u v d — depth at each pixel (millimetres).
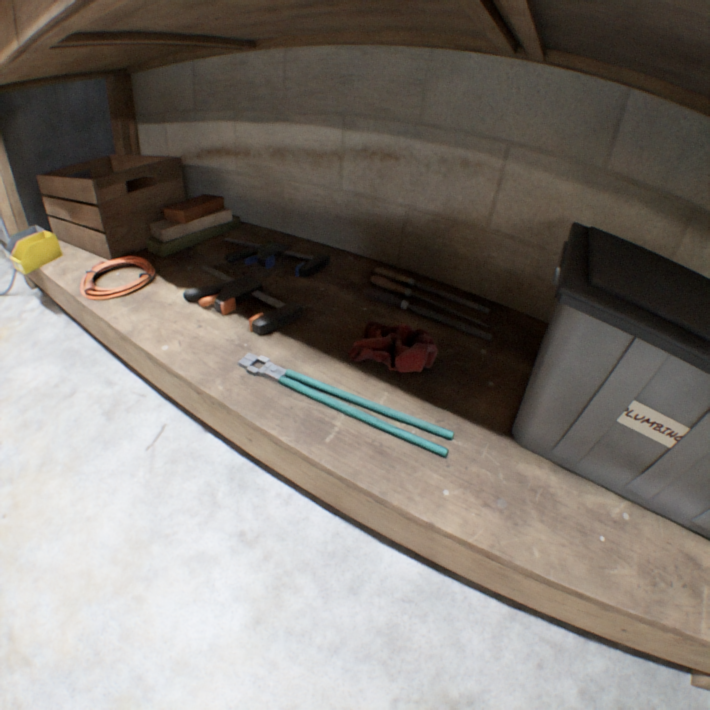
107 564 447
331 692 359
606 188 569
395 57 631
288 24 529
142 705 305
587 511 408
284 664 383
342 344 649
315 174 906
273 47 711
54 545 446
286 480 619
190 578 459
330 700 350
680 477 346
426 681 375
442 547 418
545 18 304
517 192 674
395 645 415
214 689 342
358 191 872
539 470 461
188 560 481
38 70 607
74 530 476
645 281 345
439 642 418
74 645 340
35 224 1085
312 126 826
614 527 387
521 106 572
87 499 525
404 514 416
